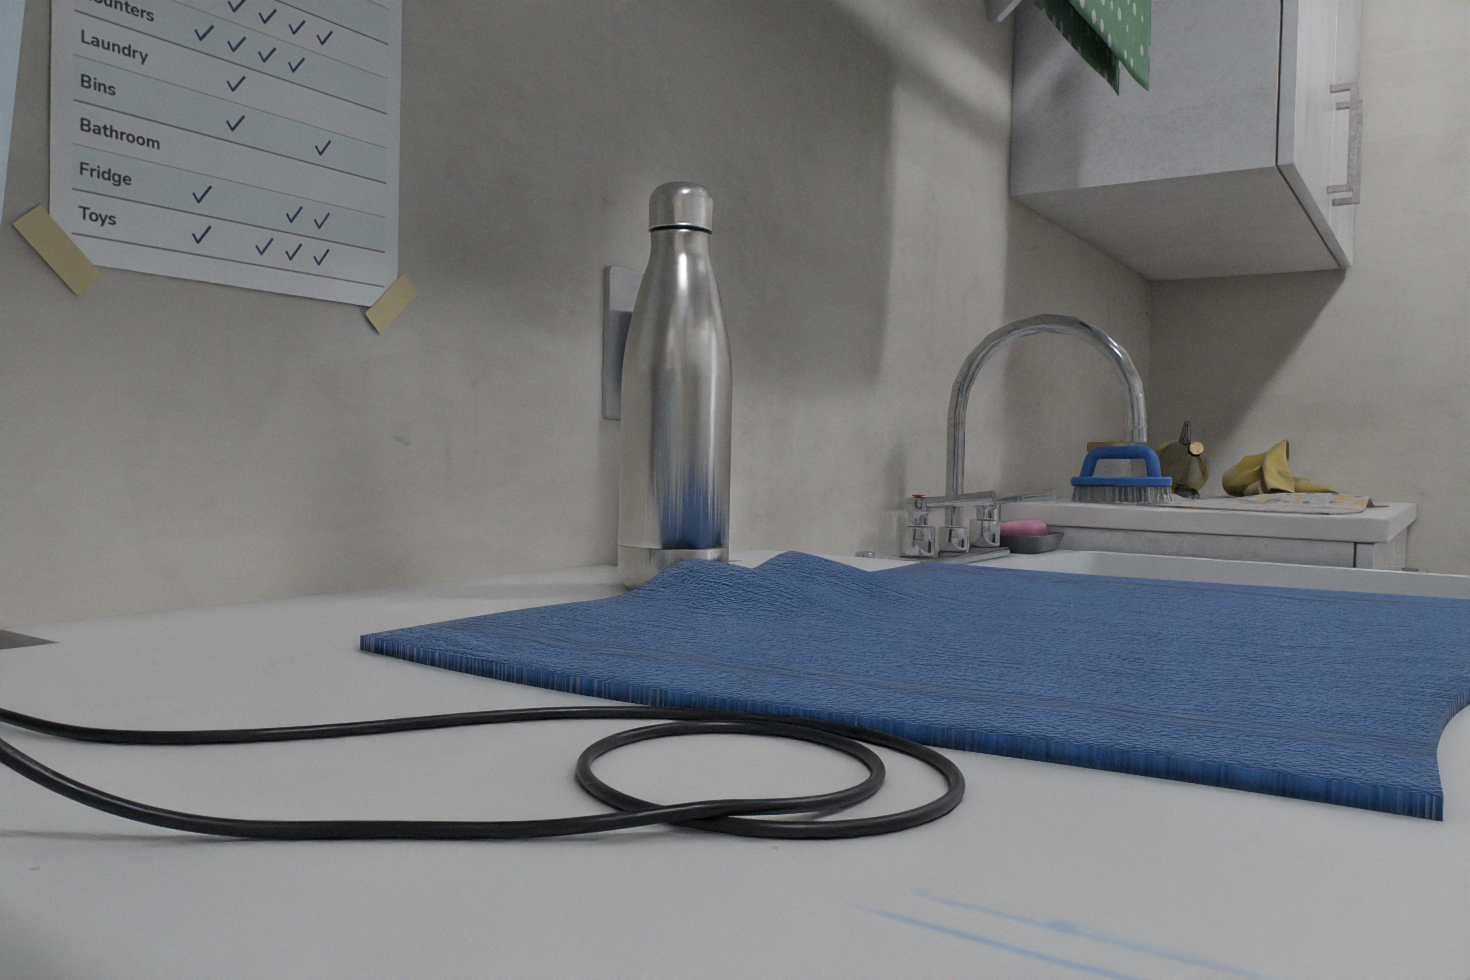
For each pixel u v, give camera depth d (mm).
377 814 259
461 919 202
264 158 604
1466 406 1972
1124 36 1099
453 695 387
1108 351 1175
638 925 201
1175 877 231
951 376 1412
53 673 408
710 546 677
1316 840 256
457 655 430
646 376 670
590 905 210
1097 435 1972
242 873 222
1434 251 1998
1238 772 295
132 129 544
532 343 782
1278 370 2139
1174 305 2244
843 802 268
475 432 740
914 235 1306
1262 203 1570
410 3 685
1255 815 274
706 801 250
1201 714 358
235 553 599
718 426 679
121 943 189
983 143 1478
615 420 861
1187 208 1611
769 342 1045
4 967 180
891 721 338
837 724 342
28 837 239
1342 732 337
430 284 704
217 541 590
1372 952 197
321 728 325
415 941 193
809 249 1102
